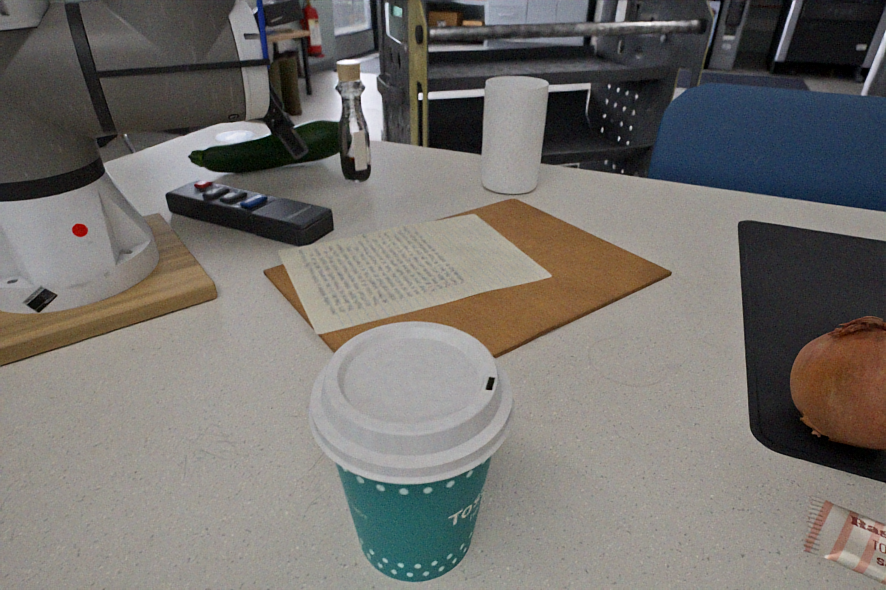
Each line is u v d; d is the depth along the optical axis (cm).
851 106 78.2
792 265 51.0
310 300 44.6
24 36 34.8
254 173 70.7
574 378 37.5
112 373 37.5
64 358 38.8
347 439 20.2
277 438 32.6
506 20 621.8
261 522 27.9
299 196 64.3
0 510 28.3
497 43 644.7
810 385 30.6
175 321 42.7
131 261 43.4
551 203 63.3
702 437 33.0
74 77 36.3
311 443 32.3
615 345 40.6
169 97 39.5
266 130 87.3
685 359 39.3
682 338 41.4
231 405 35.0
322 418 21.1
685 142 88.0
